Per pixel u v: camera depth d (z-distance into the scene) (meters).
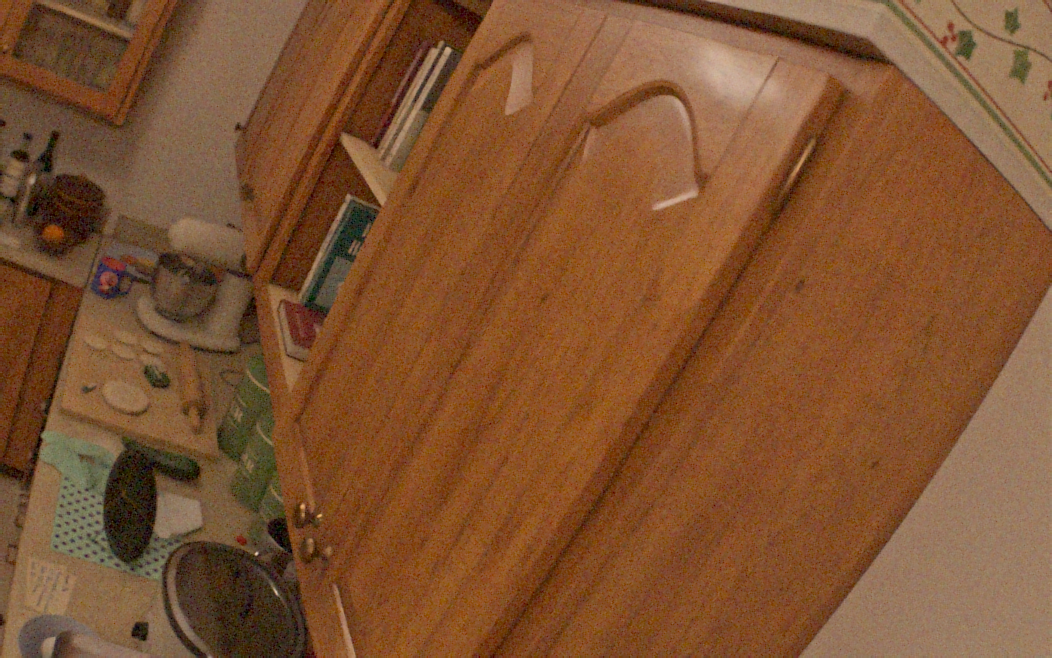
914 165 0.520
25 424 2.559
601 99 0.733
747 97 0.561
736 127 0.562
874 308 0.563
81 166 2.651
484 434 0.713
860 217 0.522
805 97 0.510
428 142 1.073
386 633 0.741
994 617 0.585
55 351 2.497
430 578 0.708
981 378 0.649
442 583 0.694
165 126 2.703
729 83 0.583
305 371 1.186
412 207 1.044
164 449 1.874
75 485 1.566
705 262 0.545
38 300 2.387
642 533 0.579
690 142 0.616
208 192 2.861
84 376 1.903
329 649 0.828
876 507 0.670
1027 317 0.639
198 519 1.707
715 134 0.579
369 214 1.637
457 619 0.648
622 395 0.573
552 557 0.597
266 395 1.950
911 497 0.684
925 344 0.601
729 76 0.586
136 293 2.513
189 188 2.830
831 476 0.627
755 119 0.546
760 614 0.678
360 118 1.690
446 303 0.862
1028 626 0.555
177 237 2.299
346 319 1.127
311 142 1.717
